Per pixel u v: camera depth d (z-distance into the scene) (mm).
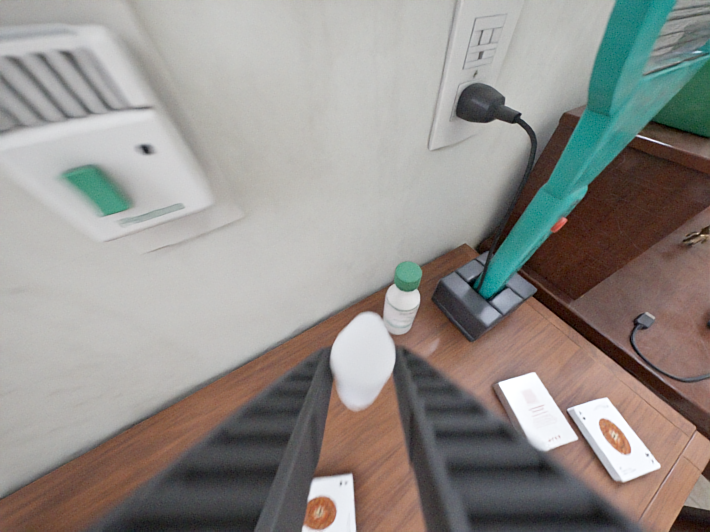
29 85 74
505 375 294
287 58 134
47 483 240
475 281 328
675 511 220
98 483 239
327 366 93
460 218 390
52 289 149
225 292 227
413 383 79
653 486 229
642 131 248
